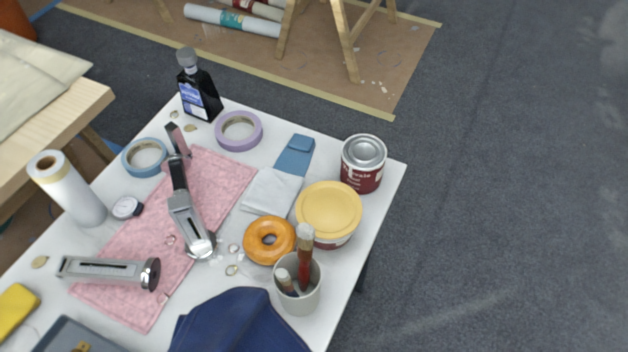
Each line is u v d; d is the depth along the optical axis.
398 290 1.532
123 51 2.292
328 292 0.767
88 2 2.550
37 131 0.972
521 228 1.681
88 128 1.309
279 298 0.705
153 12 2.496
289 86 2.141
